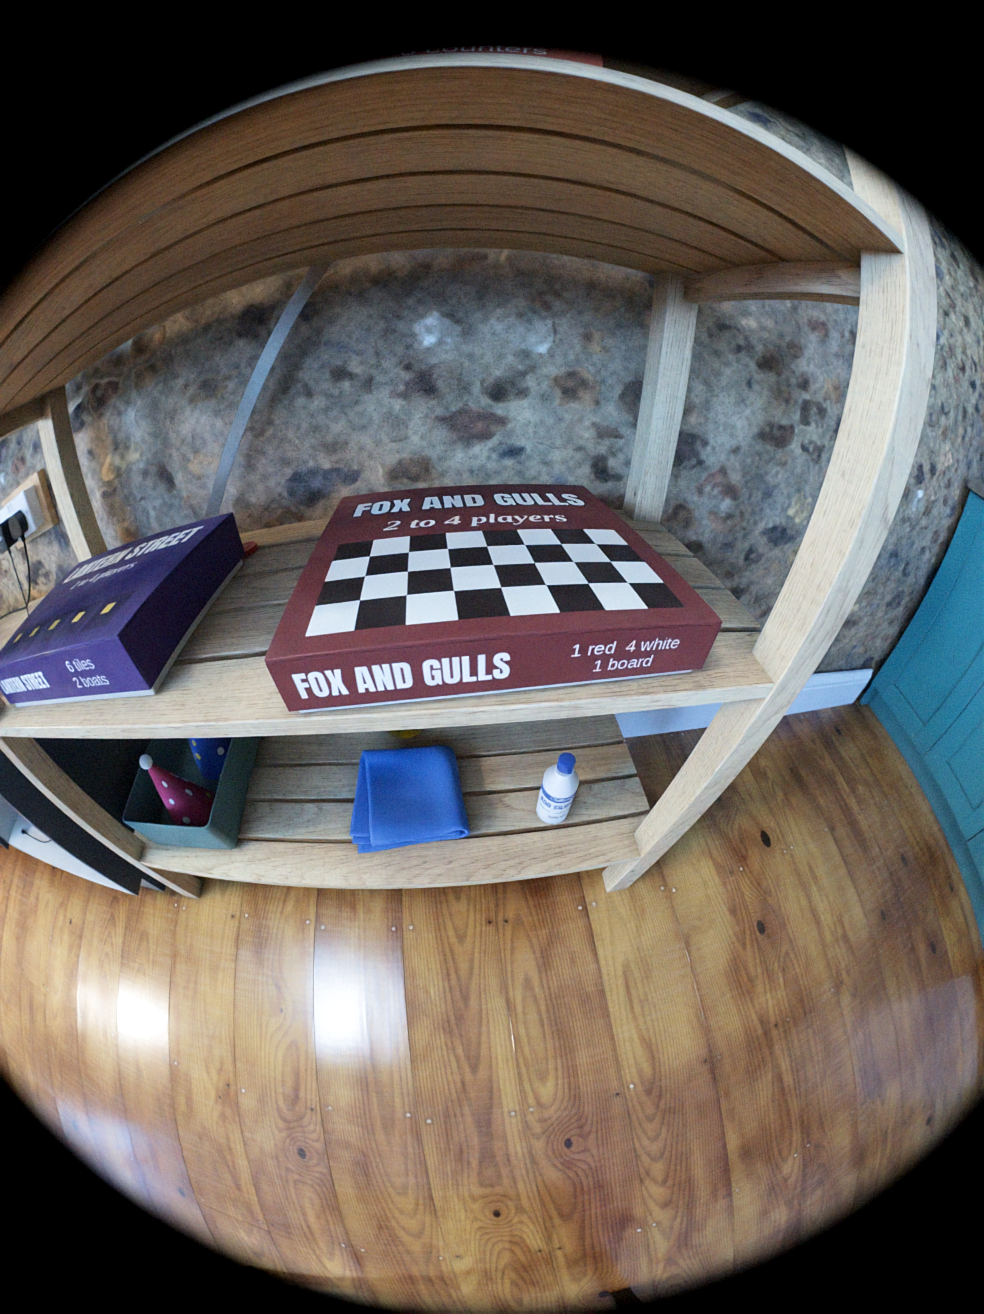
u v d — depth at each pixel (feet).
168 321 0.716
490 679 0.746
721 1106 1.029
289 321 0.875
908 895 1.724
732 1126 0.893
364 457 1.480
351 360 1.150
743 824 2.441
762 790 2.642
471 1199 0.693
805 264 0.333
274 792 1.835
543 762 2.072
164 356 0.840
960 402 0.885
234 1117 0.815
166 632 0.784
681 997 1.621
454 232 0.635
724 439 1.532
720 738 1.102
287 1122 0.916
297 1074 1.183
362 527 1.019
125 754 1.721
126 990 1.166
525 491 1.273
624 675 0.808
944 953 1.174
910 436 0.357
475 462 1.570
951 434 1.150
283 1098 1.037
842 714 3.249
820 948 1.660
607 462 1.623
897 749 2.867
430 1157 0.915
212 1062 1.061
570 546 0.946
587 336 1.181
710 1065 1.262
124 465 1.116
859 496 0.497
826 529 0.611
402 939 1.899
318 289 0.874
